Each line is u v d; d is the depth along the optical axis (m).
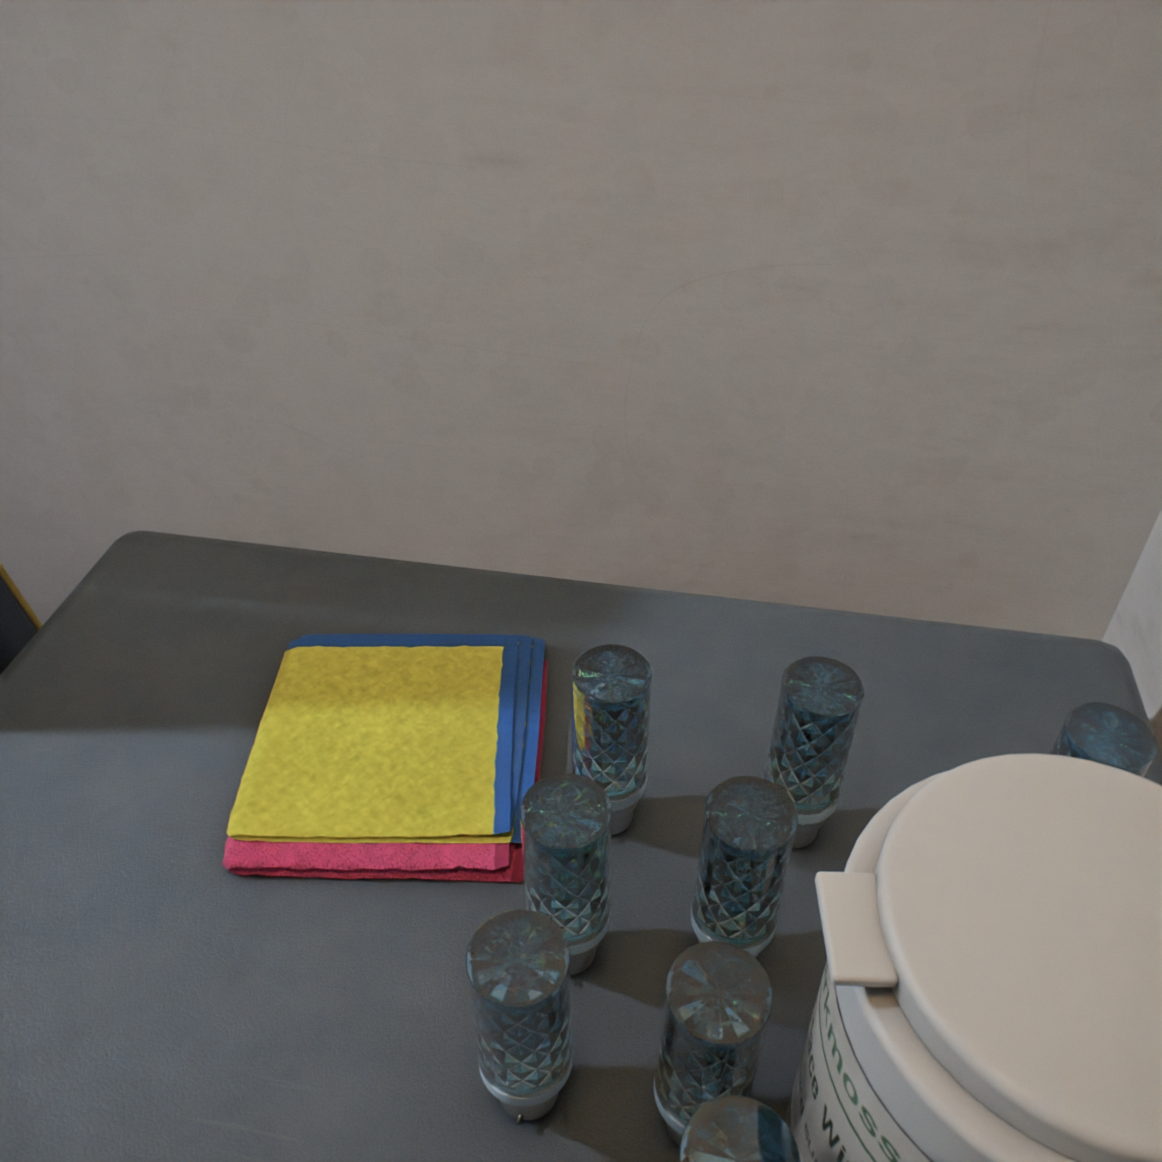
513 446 0.681
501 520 0.724
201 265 0.636
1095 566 0.660
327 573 0.589
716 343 0.607
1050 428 0.604
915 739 0.492
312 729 0.481
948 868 0.244
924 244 0.549
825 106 0.514
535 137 0.549
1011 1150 0.207
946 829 0.253
